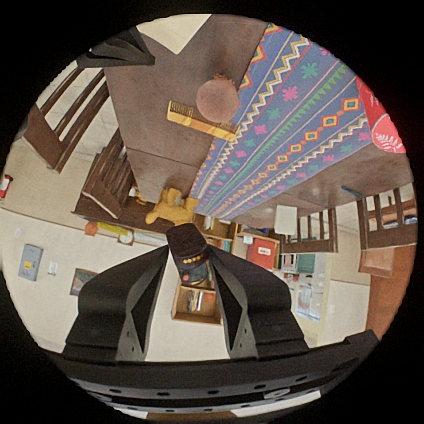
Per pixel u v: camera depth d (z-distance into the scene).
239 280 0.078
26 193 1.978
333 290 2.766
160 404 0.057
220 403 0.059
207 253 0.122
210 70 0.292
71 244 2.023
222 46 0.247
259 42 0.229
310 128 0.369
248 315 0.069
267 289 0.072
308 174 0.538
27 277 1.771
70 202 2.102
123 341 0.060
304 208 0.802
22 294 1.763
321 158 0.453
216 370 0.051
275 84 0.291
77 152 2.226
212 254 0.126
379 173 0.446
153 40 0.247
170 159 0.621
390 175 0.437
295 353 0.056
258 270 0.089
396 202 0.536
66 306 1.883
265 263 2.273
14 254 1.819
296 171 0.537
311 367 0.052
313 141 0.404
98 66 0.145
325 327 2.612
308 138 0.399
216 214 1.158
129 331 0.067
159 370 0.050
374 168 0.434
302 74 0.261
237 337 0.080
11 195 1.916
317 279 3.510
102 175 0.649
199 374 0.050
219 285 0.114
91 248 2.072
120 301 0.064
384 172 0.435
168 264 2.251
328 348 0.060
